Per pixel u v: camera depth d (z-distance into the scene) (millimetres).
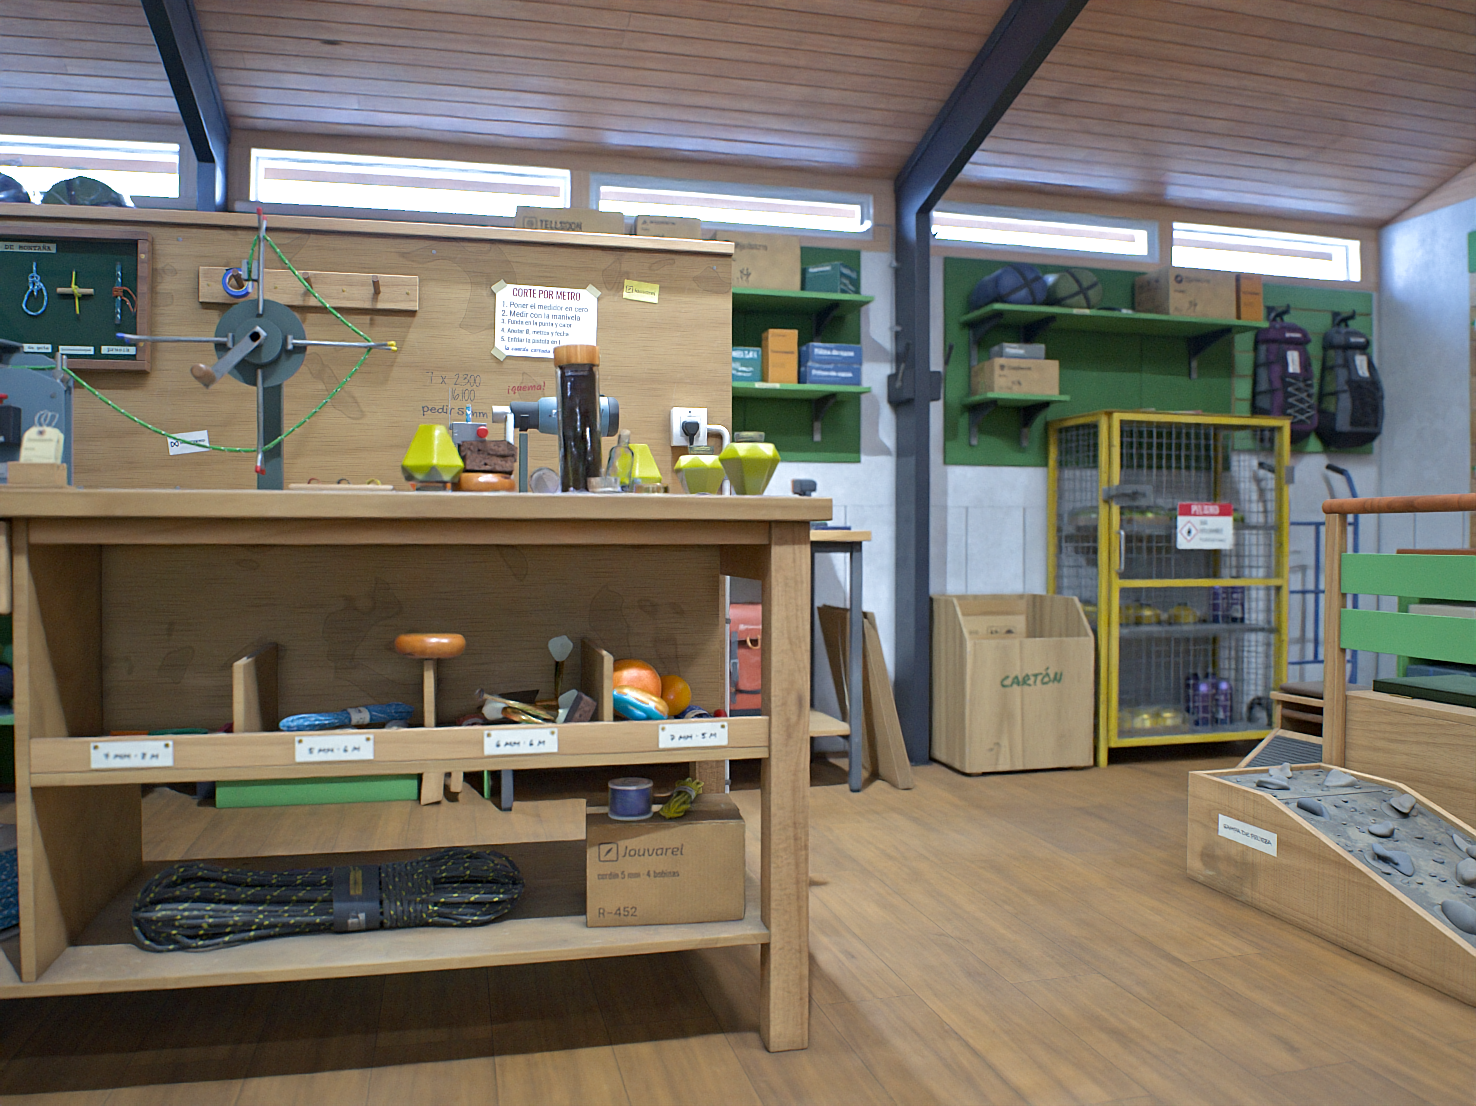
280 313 1820
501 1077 1722
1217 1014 1945
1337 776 2641
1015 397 4175
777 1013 1814
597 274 2386
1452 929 2043
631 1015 1958
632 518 1724
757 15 3386
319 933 1785
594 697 1885
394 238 2283
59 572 1682
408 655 1694
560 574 2079
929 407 4153
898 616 4301
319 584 1975
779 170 4207
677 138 3976
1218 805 2645
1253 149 4235
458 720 1941
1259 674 4398
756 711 3708
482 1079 1715
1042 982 2103
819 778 3929
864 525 4308
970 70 3662
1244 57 3694
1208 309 4343
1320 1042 1824
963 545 4410
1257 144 4203
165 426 2180
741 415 4176
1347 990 2036
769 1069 1756
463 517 1662
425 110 3724
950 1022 1929
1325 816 2431
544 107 3755
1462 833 2402
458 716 2037
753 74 3658
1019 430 4454
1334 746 2817
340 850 2982
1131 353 4576
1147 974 2134
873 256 4306
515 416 2173
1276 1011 1952
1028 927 2407
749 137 3997
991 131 4043
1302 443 4775
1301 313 4768
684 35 3454
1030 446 4467
